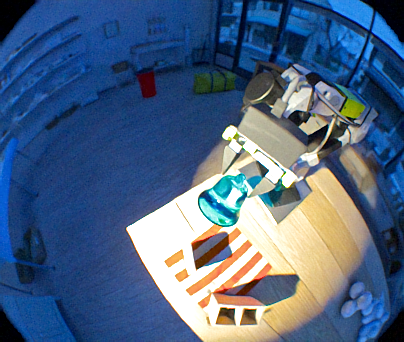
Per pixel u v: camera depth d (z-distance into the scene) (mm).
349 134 200
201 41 2429
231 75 2042
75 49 1176
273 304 258
